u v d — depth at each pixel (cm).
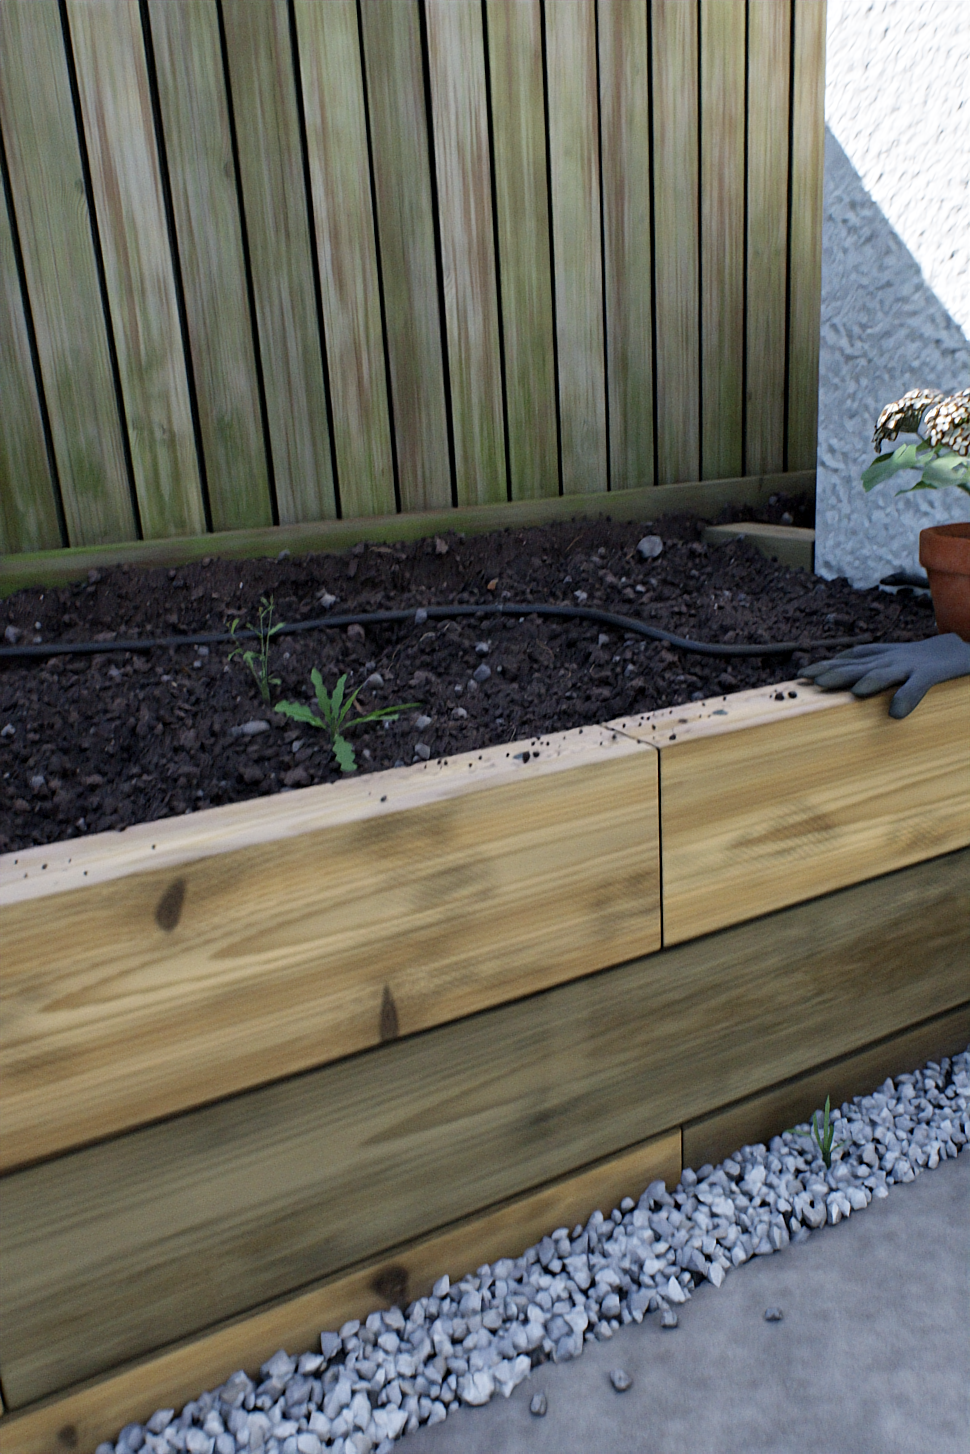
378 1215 97.8
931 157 145.8
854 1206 110.7
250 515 165.0
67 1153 83.0
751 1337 97.0
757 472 208.8
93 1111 83.1
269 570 163.0
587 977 103.3
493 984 98.1
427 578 175.4
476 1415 91.2
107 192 146.8
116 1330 88.0
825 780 112.3
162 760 109.9
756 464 208.3
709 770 104.6
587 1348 96.9
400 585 173.3
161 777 104.7
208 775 109.4
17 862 83.6
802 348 207.3
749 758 106.7
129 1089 84.0
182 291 153.9
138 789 103.9
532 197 175.2
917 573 160.2
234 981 86.2
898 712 111.1
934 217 147.1
